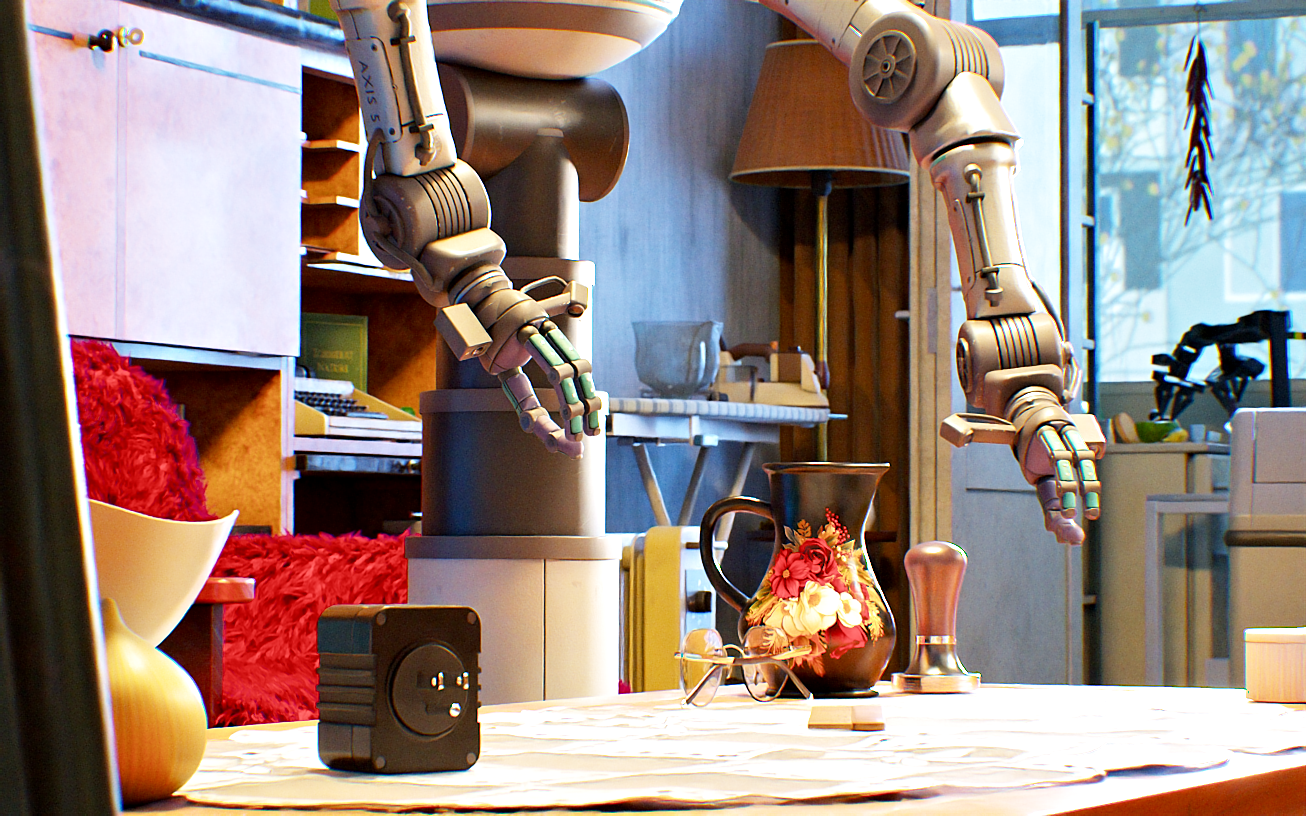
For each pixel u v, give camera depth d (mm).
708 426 6323
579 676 2377
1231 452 6147
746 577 7265
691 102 7032
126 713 1260
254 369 4681
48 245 707
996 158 2324
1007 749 1609
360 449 4902
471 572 2366
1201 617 8467
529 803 1267
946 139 2333
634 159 6768
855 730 1756
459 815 1243
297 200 4708
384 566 3831
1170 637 8497
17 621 699
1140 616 8530
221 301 4521
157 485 3973
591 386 2048
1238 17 9111
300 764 1455
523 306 2056
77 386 3895
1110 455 8576
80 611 700
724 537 6454
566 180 2422
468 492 2380
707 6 7115
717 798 1276
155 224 4376
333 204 4961
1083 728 1758
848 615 2151
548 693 2364
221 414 4735
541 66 2405
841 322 7339
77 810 696
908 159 7288
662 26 2437
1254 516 6019
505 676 2359
